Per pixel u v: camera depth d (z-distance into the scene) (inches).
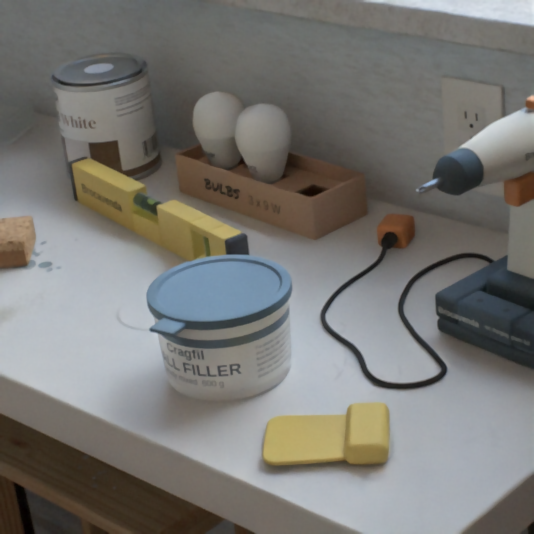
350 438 43.23
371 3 55.52
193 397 47.40
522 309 47.43
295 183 59.72
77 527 88.52
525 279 48.27
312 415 45.27
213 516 65.71
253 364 46.66
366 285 53.47
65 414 48.24
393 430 44.65
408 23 54.59
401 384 46.69
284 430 44.65
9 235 57.73
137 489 65.43
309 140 62.84
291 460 43.17
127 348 50.93
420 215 58.49
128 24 67.96
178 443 45.16
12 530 73.68
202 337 45.99
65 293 55.27
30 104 75.70
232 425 45.79
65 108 63.45
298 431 44.53
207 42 64.80
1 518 72.95
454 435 44.08
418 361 48.22
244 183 59.36
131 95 63.17
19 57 74.76
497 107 55.02
